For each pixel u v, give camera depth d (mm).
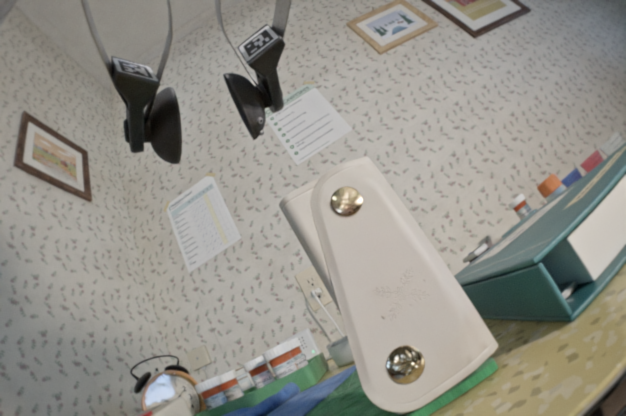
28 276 495
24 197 579
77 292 620
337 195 142
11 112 622
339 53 1065
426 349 111
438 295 119
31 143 667
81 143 942
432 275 122
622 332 56
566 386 58
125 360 644
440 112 888
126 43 1249
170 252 941
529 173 757
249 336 791
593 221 103
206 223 943
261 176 955
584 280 102
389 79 973
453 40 976
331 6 1181
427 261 125
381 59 1012
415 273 124
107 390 532
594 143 725
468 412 84
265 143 995
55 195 702
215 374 773
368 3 1140
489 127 833
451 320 114
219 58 1219
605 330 64
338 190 143
